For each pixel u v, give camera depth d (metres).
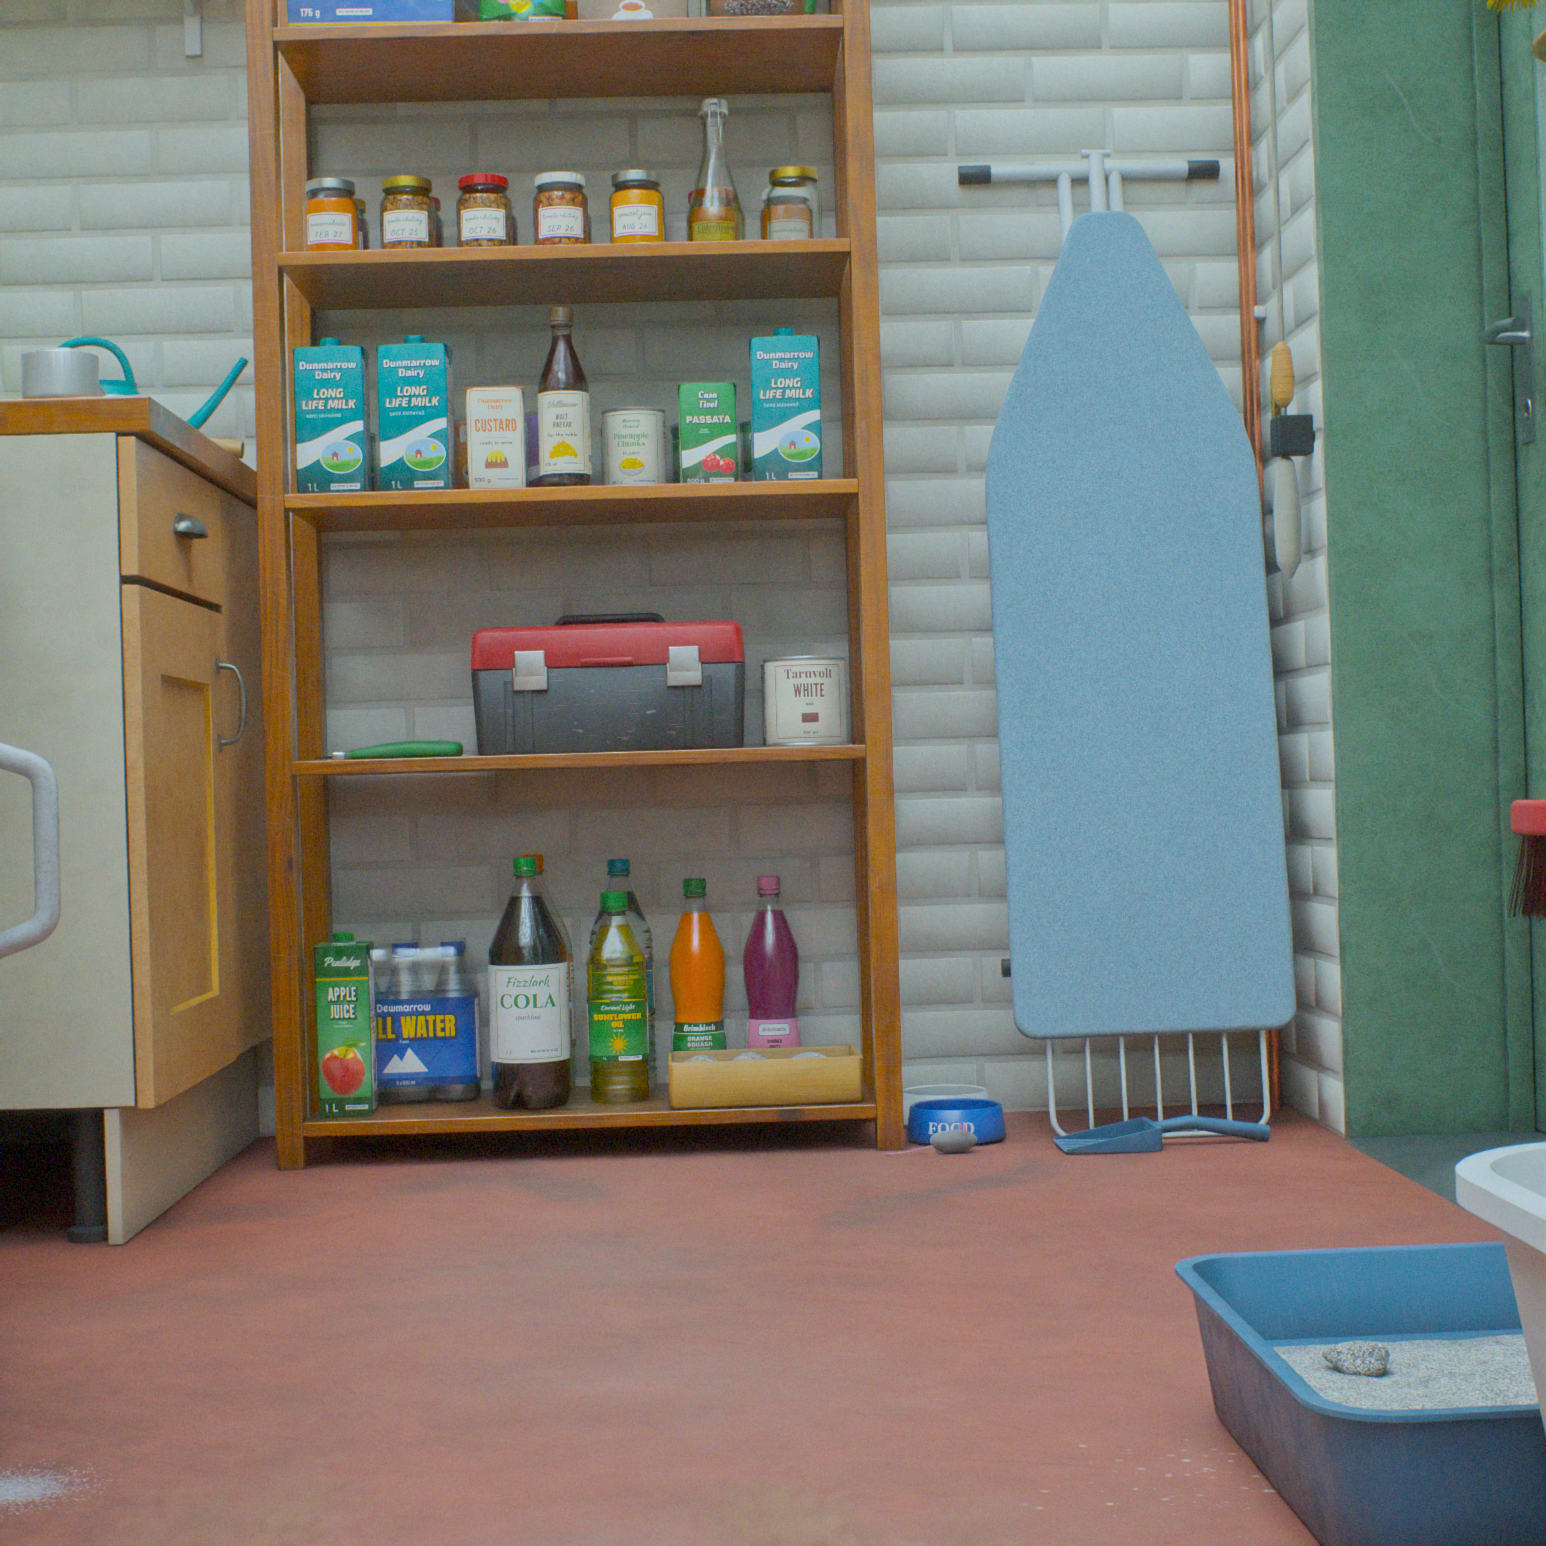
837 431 3.315
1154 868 3.065
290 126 3.240
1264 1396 1.512
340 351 3.011
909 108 3.322
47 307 3.282
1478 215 2.968
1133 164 3.311
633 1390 1.848
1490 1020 2.965
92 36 3.285
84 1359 1.996
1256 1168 2.784
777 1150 3.036
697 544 3.308
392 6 3.017
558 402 3.008
